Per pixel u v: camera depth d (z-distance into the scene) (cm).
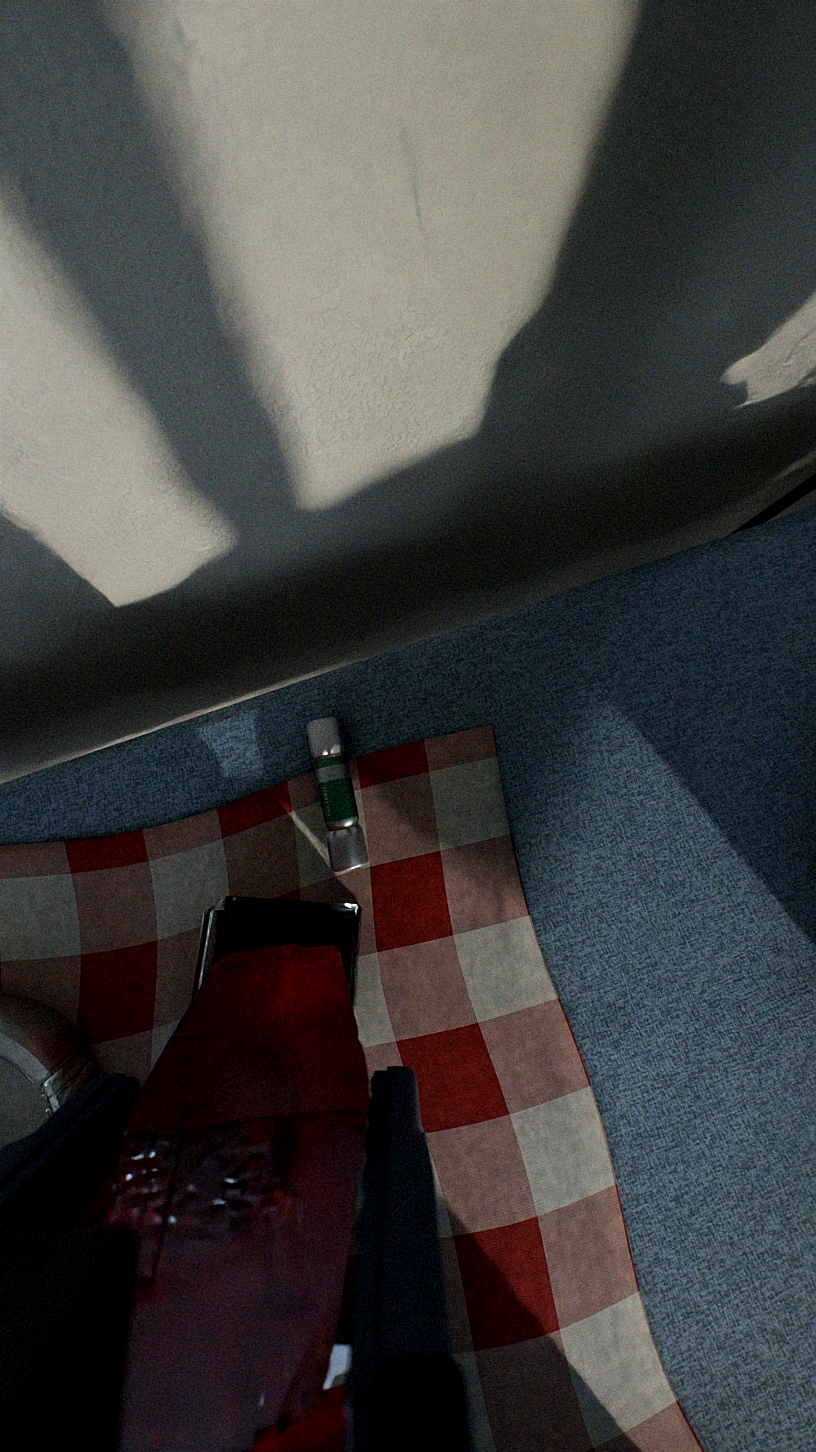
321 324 10.1
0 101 5.9
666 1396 10.9
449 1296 11.3
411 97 7.2
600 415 16.9
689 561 15.8
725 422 20.6
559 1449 10.7
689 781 14.1
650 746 14.4
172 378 10.1
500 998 12.7
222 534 15.9
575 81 7.7
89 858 13.6
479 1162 11.9
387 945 13.0
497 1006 12.7
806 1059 12.5
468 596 31.6
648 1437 10.7
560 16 6.9
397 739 14.5
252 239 8.2
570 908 13.4
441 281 10.1
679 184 9.9
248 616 22.7
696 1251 11.6
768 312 14.7
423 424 14.2
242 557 17.6
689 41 7.7
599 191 9.5
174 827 13.8
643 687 14.8
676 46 7.7
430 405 13.5
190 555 16.4
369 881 13.4
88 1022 12.7
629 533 30.6
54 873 13.5
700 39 7.7
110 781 14.2
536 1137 12.0
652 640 15.2
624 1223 11.6
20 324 8.2
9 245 7.2
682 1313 11.3
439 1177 11.9
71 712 26.7
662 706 14.7
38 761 33.6
